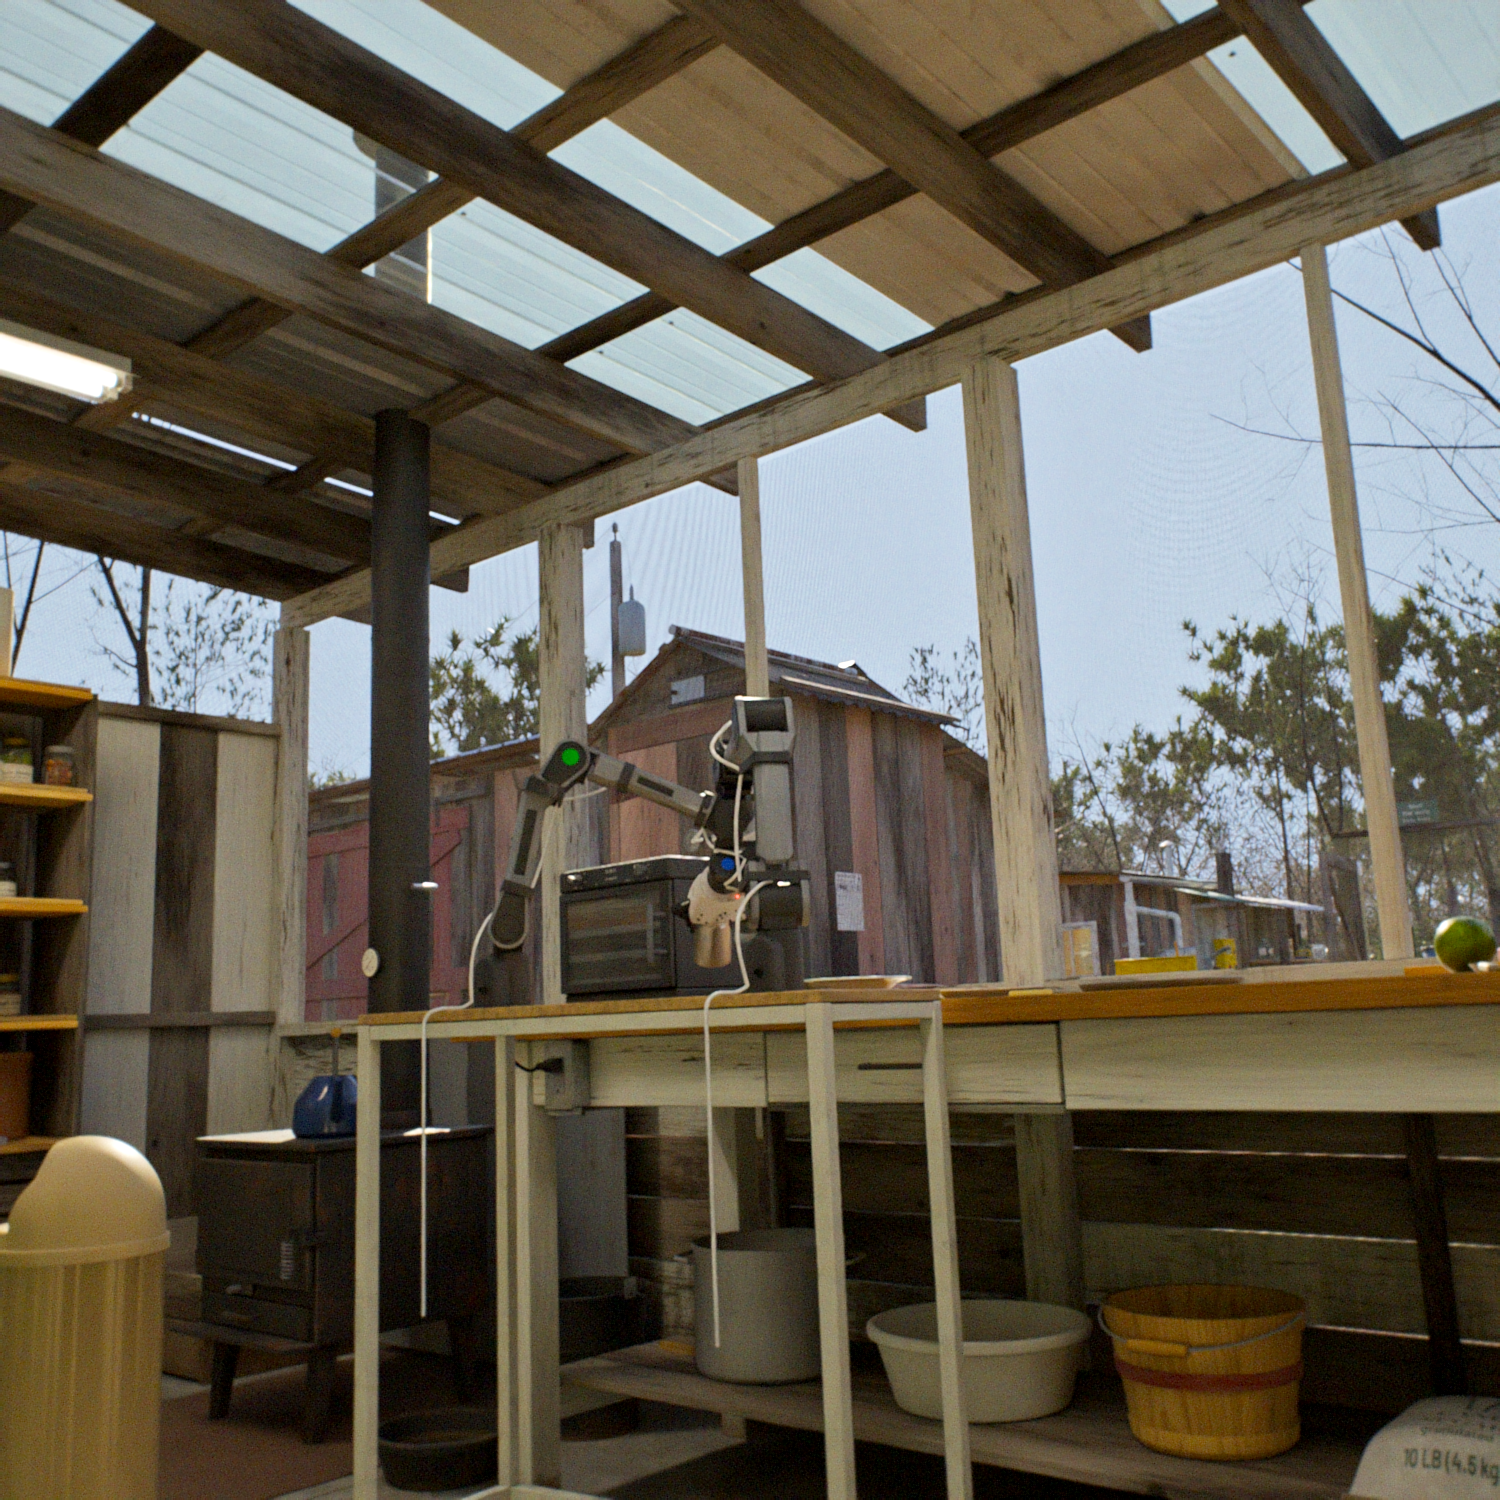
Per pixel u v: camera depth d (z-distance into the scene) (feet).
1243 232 9.087
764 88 8.694
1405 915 8.048
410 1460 9.047
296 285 10.038
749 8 7.561
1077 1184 9.208
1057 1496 8.500
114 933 14.188
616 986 9.462
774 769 6.790
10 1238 7.228
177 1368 12.426
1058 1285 9.014
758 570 11.577
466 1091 12.823
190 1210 14.323
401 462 12.695
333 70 8.019
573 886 9.878
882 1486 8.812
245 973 15.139
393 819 12.101
